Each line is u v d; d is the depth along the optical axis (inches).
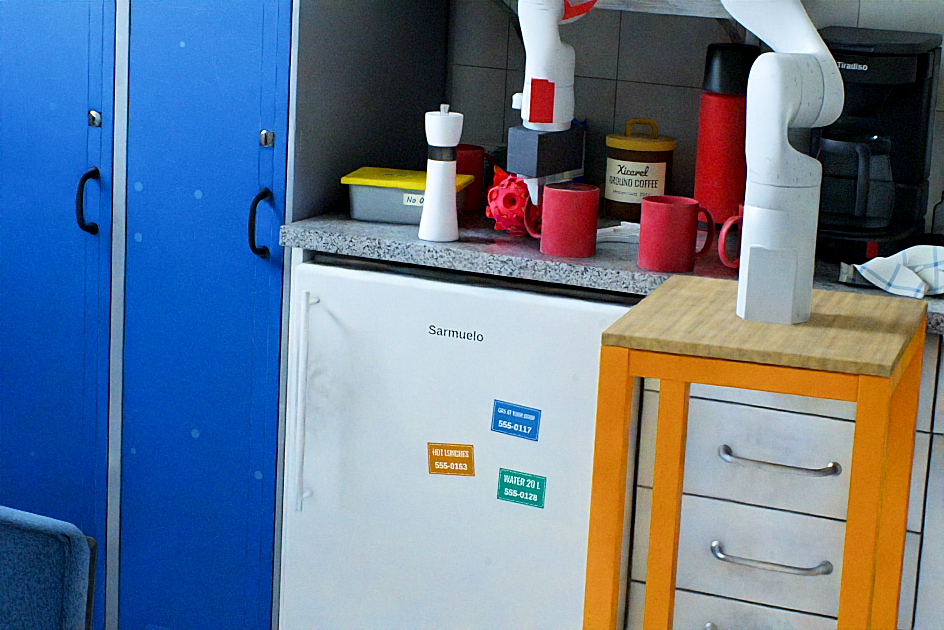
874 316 115.16
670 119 149.65
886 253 133.28
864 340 109.43
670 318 112.15
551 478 131.32
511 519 132.83
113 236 143.50
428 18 151.88
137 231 142.70
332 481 137.32
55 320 146.41
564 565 131.94
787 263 111.53
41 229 145.63
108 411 146.04
